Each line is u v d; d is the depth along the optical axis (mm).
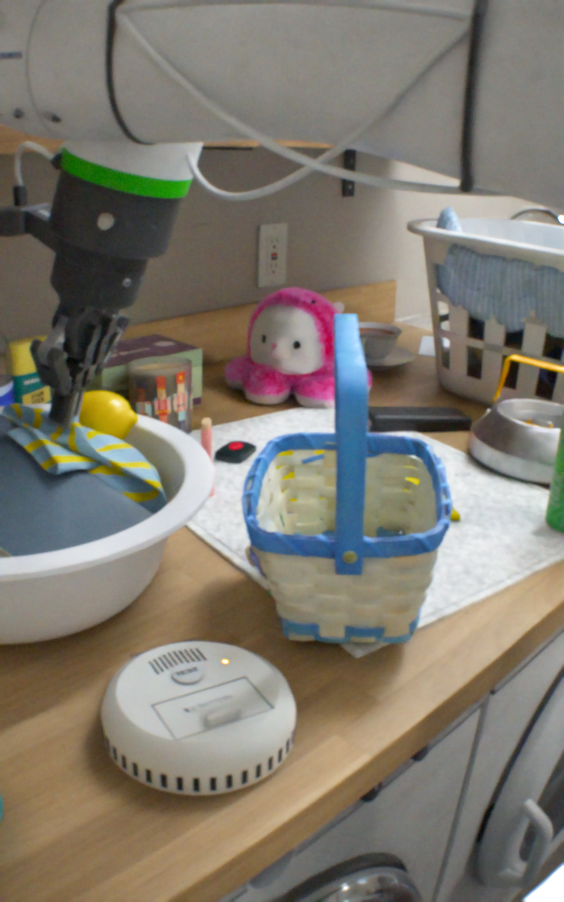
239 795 482
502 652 632
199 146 585
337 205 1503
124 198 567
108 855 428
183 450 728
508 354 1139
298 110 386
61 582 568
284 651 631
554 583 733
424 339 1566
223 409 1155
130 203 570
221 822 459
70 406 690
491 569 750
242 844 443
